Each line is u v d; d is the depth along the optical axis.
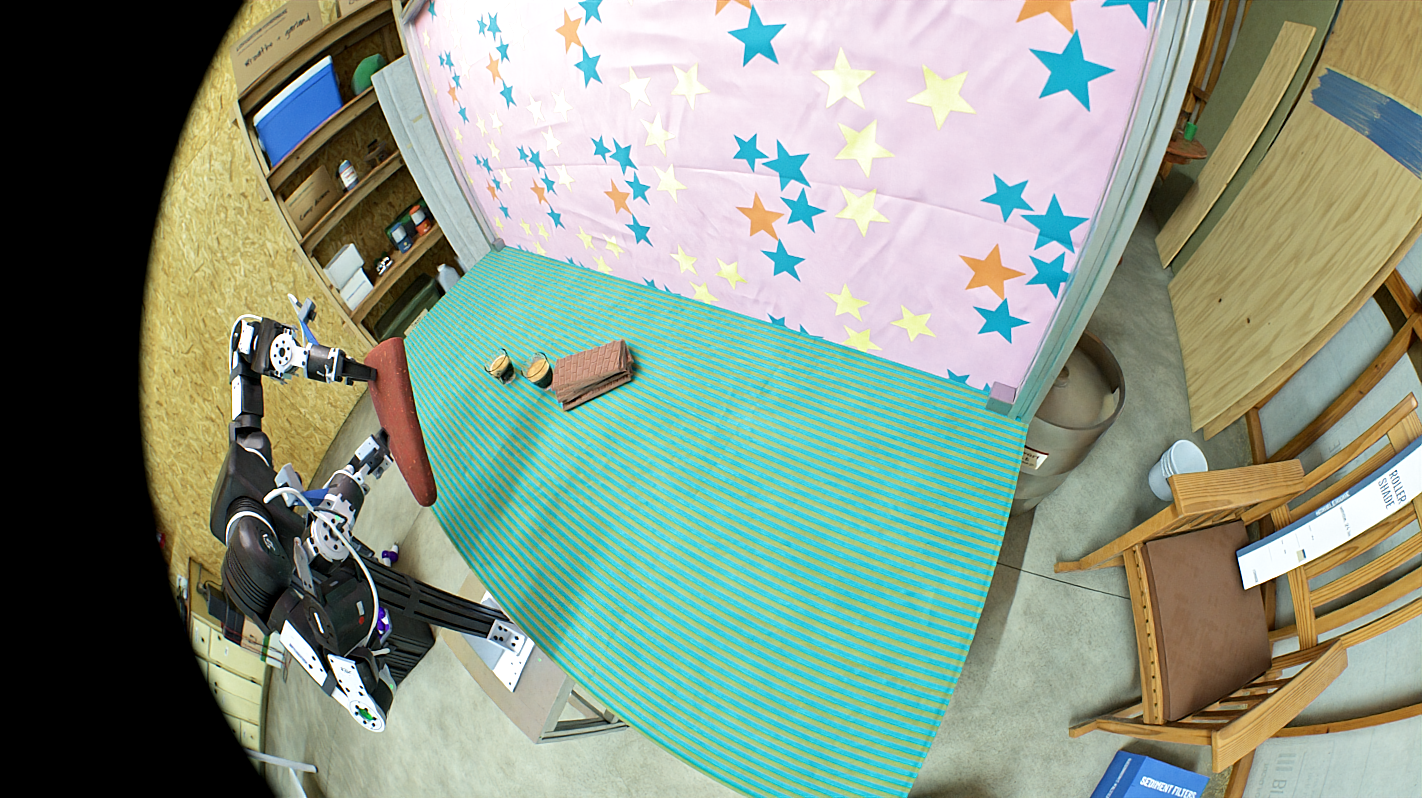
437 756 0.507
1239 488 0.676
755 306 0.772
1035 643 1.051
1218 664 0.601
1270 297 1.170
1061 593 1.146
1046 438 0.905
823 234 0.578
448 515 0.500
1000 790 0.754
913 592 0.494
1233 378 1.319
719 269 0.729
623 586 0.479
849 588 0.498
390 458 0.272
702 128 0.500
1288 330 1.027
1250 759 0.553
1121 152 0.304
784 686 0.414
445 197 1.447
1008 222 0.451
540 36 0.413
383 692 0.148
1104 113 0.306
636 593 0.475
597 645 0.420
